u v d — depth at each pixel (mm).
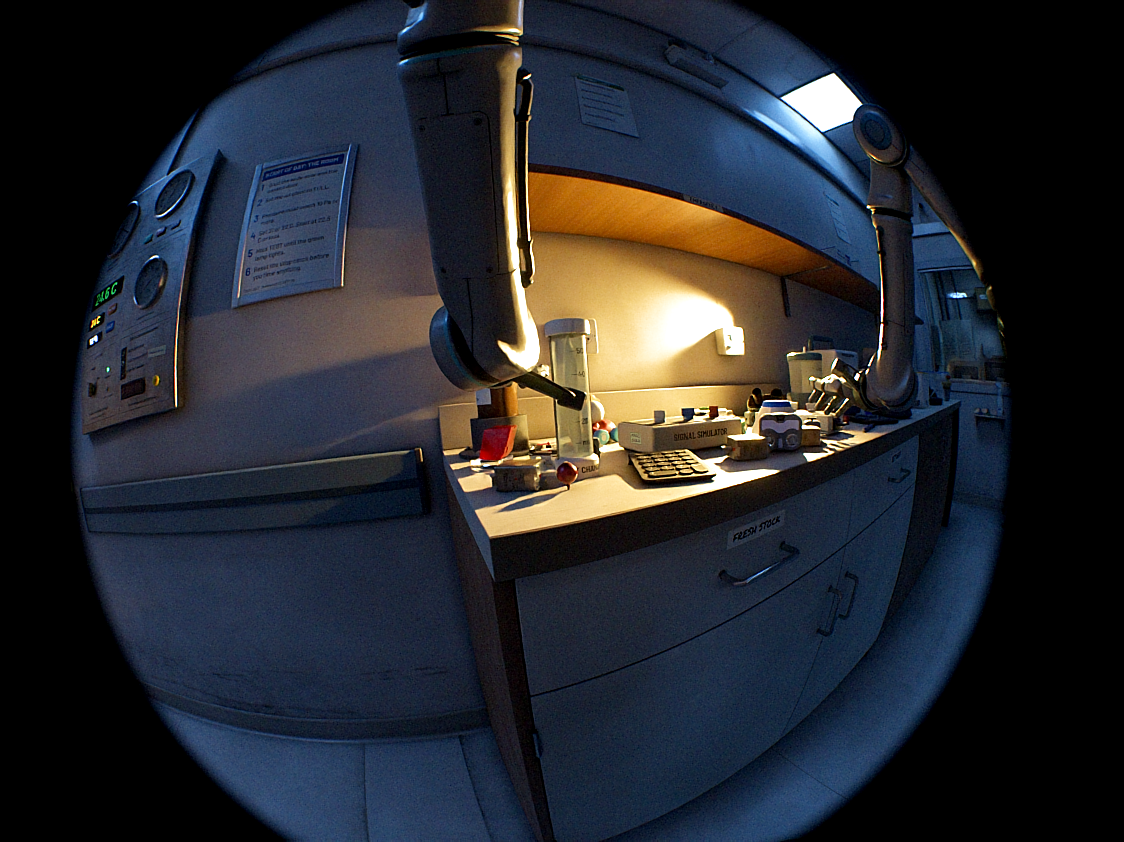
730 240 900
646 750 411
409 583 857
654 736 410
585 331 456
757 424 643
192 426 638
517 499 397
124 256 410
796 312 1242
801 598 488
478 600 464
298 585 762
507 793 677
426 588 872
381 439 814
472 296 242
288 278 694
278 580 742
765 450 467
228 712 651
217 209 580
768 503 394
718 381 1109
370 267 766
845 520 518
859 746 456
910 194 189
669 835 457
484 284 234
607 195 688
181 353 595
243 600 705
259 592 723
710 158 1060
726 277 1098
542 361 920
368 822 485
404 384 821
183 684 584
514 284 245
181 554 629
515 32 106
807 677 568
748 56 954
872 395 385
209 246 594
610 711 375
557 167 599
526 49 796
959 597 722
